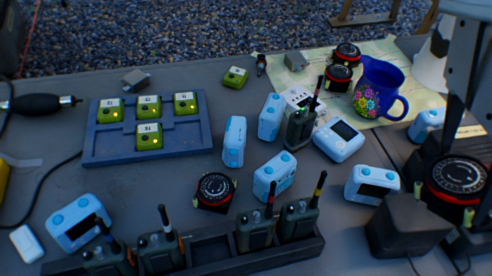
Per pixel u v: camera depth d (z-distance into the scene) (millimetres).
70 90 885
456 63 351
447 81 374
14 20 2093
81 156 756
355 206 710
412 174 727
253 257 569
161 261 509
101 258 481
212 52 2223
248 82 940
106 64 2096
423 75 957
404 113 786
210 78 943
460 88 346
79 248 626
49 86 890
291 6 2640
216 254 609
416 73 977
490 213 558
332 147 757
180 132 798
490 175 325
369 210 706
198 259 602
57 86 892
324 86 943
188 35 2331
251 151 787
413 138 818
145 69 953
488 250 637
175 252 514
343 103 903
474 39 315
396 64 1021
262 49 2282
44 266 554
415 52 1067
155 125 779
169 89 906
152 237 488
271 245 614
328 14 2599
